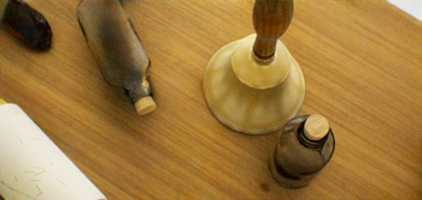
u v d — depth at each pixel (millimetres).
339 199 516
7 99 531
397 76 556
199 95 541
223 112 527
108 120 529
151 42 555
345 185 520
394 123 541
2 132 466
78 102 533
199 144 526
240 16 568
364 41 566
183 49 554
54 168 457
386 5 580
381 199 518
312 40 564
